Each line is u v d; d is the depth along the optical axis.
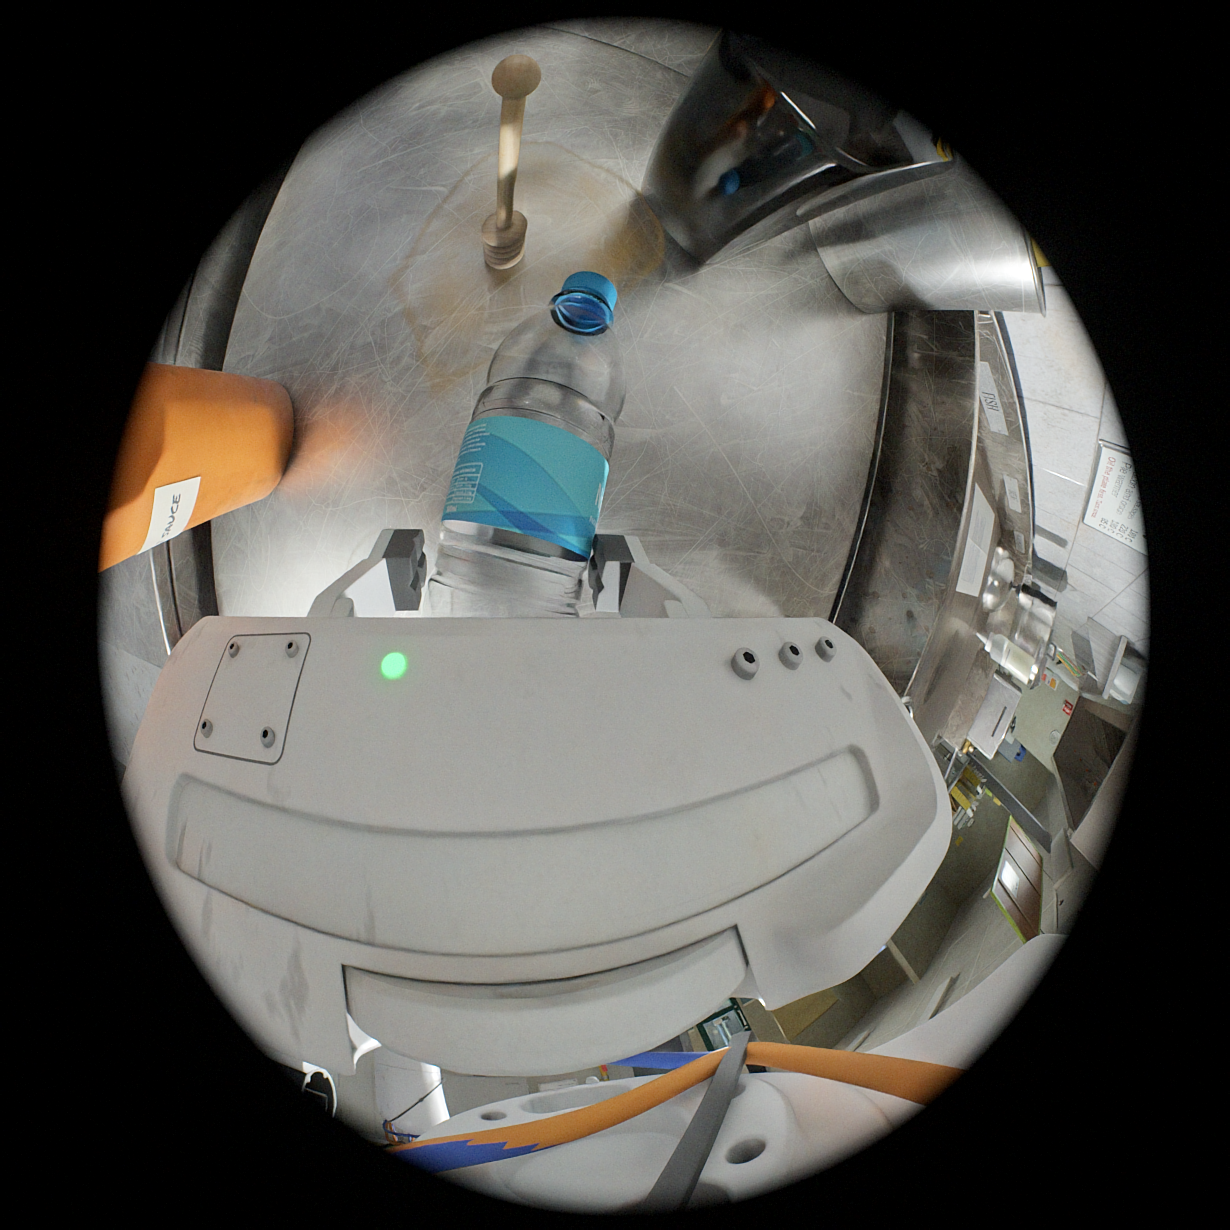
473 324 0.119
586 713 0.055
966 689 0.615
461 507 0.094
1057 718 2.047
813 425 0.191
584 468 0.103
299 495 0.114
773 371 0.170
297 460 0.107
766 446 0.187
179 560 0.067
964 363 0.129
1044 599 0.419
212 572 0.103
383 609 0.085
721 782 0.051
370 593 0.078
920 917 3.516
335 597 0.064
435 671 0.052
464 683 0.052
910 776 0.053
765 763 0.055
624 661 0.064
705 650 0.071
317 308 0.079
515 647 0.060
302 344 0.084
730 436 0.178
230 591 0.106
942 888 4.023
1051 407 0.117
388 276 0.090
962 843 4.033
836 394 0.187
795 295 0.152
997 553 0.432
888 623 0.228
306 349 0.086
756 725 0.061
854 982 3.703
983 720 0.771
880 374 0.191
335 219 0.057
